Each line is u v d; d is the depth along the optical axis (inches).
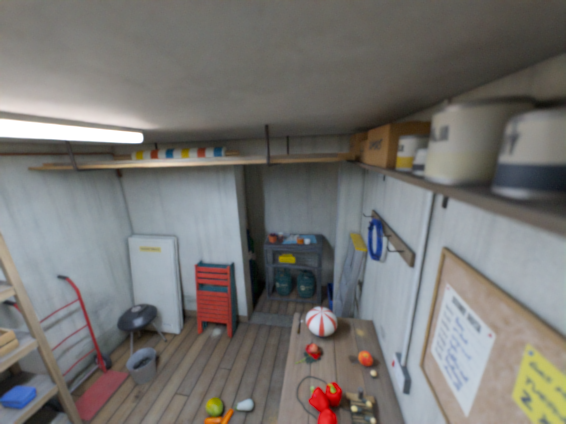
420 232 36.32
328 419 38.87
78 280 84.07
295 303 124.95
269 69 16.27
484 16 10.60
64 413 69.78
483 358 21.64
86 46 12.03
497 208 11.68
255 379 83.64
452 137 17.24
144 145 93.89
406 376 39.24
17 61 13.50
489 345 20.91
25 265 68.75
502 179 13.15
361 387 44.31
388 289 52.14
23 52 12.43
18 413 55.51
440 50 14.14
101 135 38.08
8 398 56.60
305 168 121.25
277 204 130.23
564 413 14.53
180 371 87.84
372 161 41.03
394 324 47.72
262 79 18.40
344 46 13.12
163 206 100.98
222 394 78.80
